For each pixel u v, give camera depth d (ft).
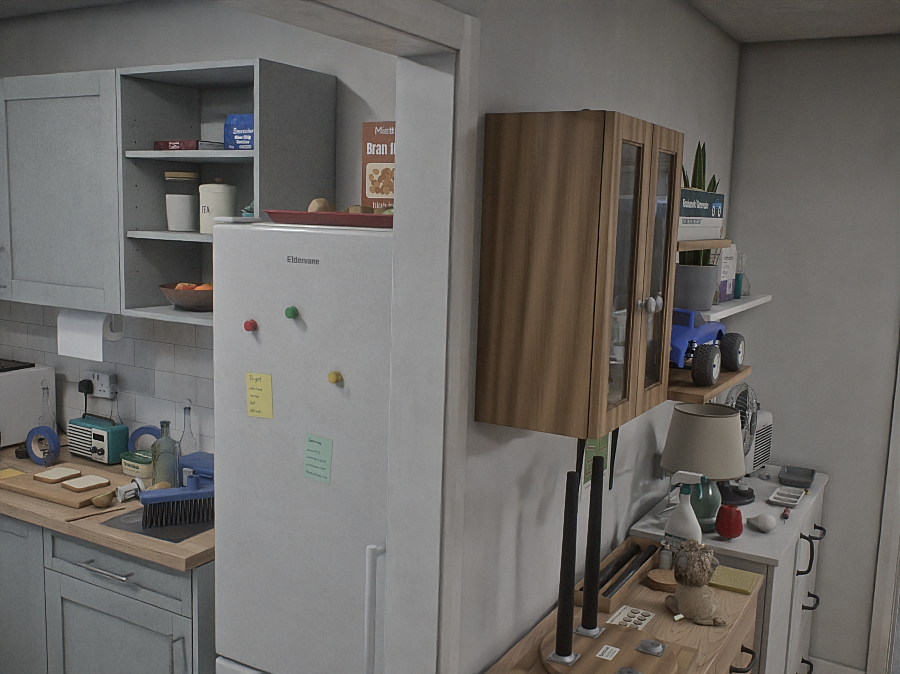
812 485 10.458
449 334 5.428
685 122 9.304
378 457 6.195
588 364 5.395
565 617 6.193
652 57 8.198
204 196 8.550
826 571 11.163
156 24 9.631
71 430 10.062
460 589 5.816
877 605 10.865
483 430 5.971
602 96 7.228
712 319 8.445
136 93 8.634
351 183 8.566
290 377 6.519
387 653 5.909
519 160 5.479
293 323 6.450
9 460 9.869
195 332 9.792
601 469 6.497
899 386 10.484
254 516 6.851
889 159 10.321
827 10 9.131
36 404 10.562
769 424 10.948
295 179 8.142
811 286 10.893
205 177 9.427
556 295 5.452
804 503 9.780
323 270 6.261
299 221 6.799
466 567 5.953
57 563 8.405
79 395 10.904
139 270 8.875
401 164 5.447
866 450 10.779
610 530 8.490
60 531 8.115
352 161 8.533
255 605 6.948
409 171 5.424
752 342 11.317
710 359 6.766
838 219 10.661
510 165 5.513
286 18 4.378
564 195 5.356
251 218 6.855
